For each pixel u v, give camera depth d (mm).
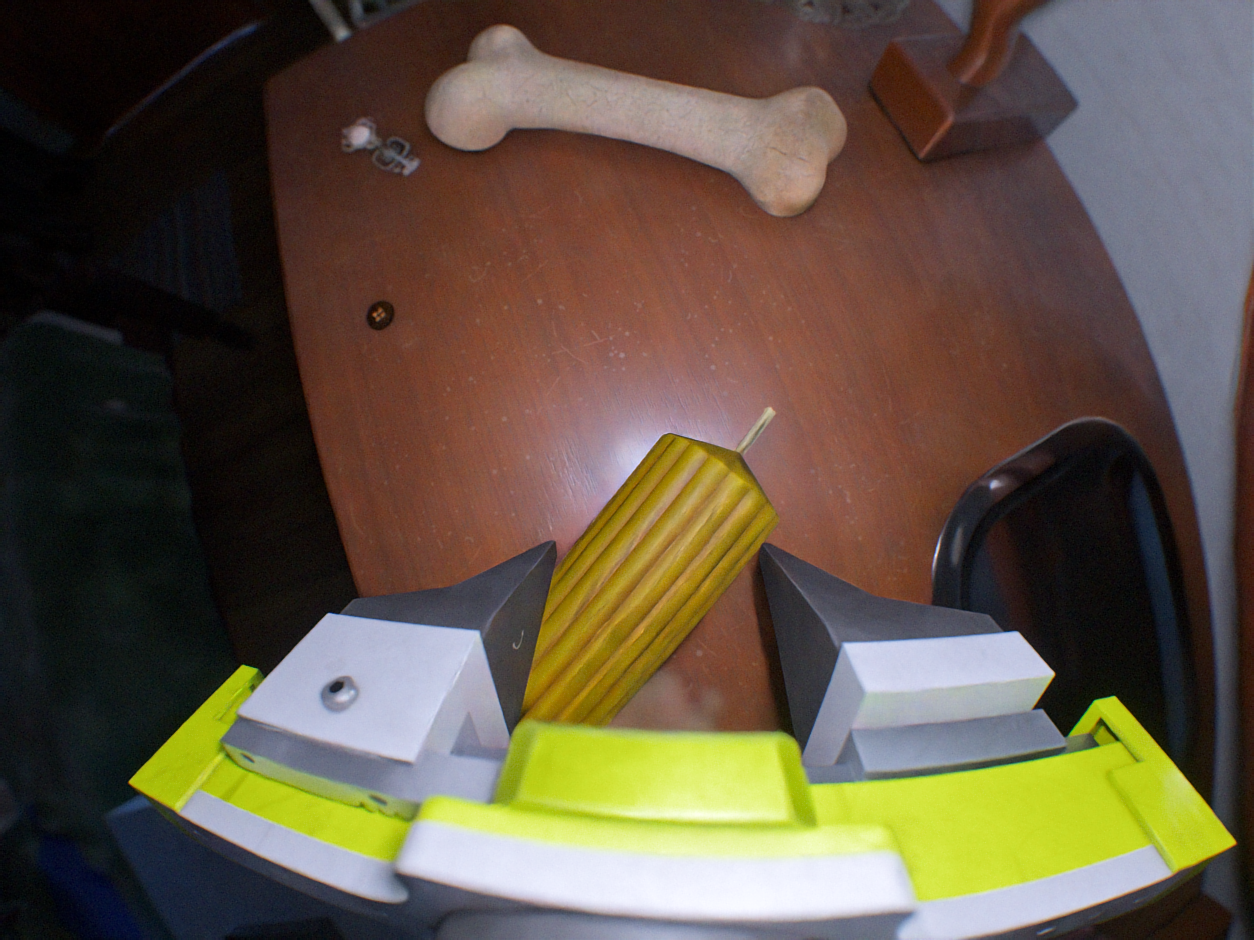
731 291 167
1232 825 112
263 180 1090
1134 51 100
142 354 725
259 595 992
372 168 188
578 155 178
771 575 116
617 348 170
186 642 645
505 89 151
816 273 165
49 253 506
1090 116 139
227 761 59
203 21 1069
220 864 251
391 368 179
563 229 176
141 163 1180
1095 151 146
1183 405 147
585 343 171
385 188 186
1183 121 96
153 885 257
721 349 166
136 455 659
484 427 173
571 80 147
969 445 154
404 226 183
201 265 1084
